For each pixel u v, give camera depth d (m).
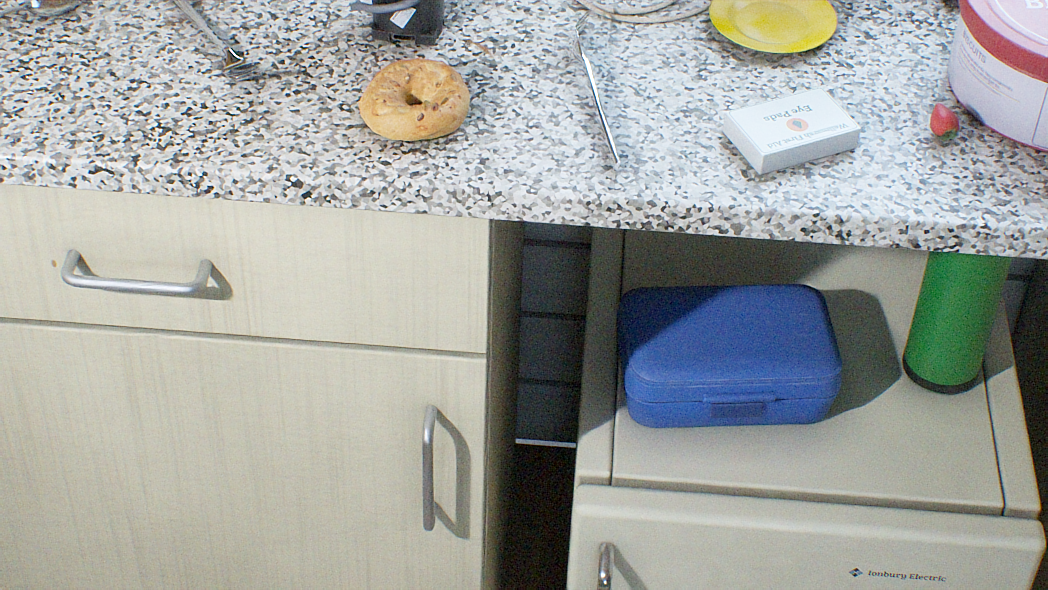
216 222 1.422
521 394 2.304
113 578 1.755
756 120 1.396
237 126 1.402
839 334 1.823
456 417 1.558
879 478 1.682
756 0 1.546
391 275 1.448
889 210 1.352
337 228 1.417
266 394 1.556
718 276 1.882
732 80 1.467
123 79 1.442
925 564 1.659
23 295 1.495
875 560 1.661
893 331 1.829
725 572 1.689
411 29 1.476
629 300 1.745
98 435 1.610
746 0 1.543
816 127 1.392
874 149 1.406
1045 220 1.349
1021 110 1.396
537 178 1.366
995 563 1.651
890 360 1.798
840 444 1.712
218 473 1.634
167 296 1.483
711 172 1.378
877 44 1.512
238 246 1.438
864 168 1.388
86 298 1.492
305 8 1.524
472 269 1.437
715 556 1.674
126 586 1.763
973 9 1.396
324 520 1.669
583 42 1.500
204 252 1.446
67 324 1.523
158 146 1.380
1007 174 1.388
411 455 1.597
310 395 1.553
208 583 1.749
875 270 1.897
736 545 1.661
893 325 1.836
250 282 1.465
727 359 1.687
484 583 1.750
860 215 1.347
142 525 1.695
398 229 1.413
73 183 1.379
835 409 1.746
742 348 1.699
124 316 1.503
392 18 1.470
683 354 1.690
